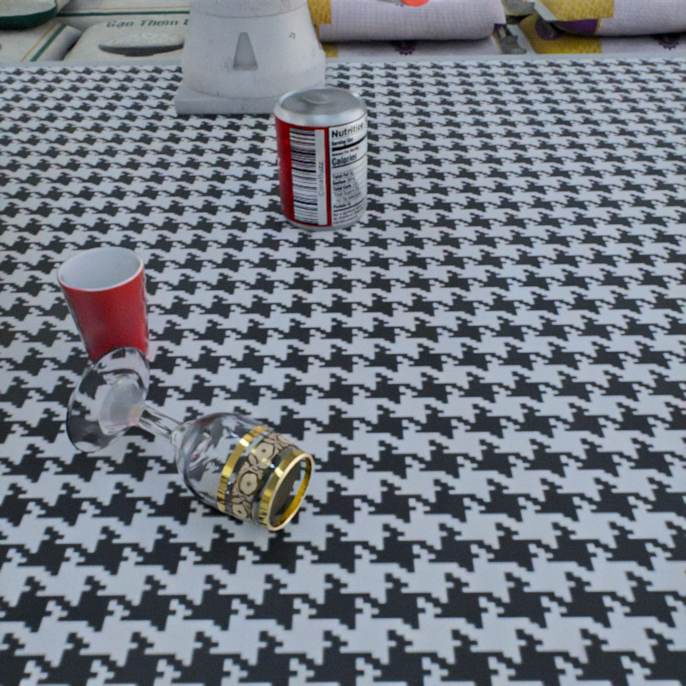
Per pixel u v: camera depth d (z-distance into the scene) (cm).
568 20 172.4
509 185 66.8
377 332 50.4
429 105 81.8
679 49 178.5
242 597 34.9
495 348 48.9
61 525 38.2
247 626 33.7
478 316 51.6
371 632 33.4
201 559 36.5
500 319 51.3
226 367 47.8
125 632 33.6
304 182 58.4
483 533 37.5
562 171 68.8
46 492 40.0
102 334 45.5
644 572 35.6
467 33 174.4
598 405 44.6
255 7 75.9
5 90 87.2
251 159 71.8
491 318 51.4
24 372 47.7
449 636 33.2
